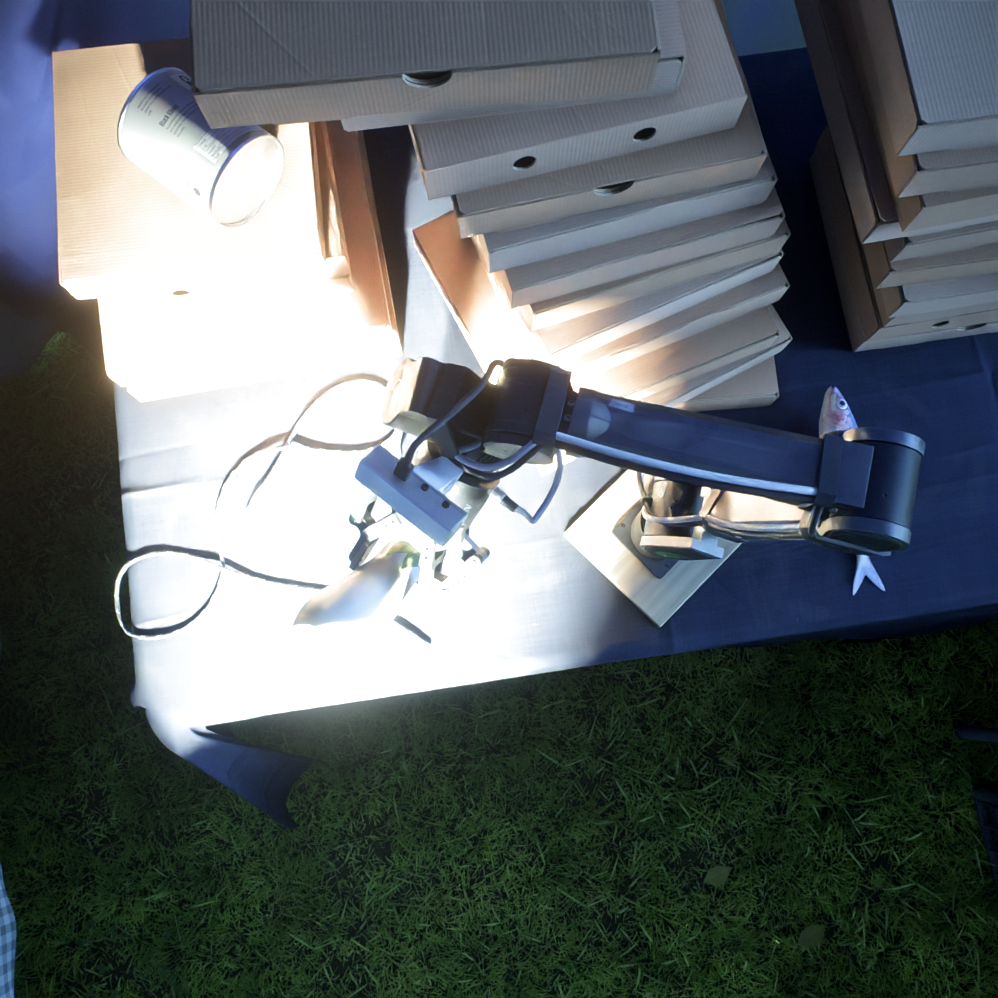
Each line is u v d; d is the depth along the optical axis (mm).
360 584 889
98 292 983
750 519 876
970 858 1749
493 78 663
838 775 1797
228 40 655
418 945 1735
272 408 1159
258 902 1734
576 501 1138
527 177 781
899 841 1775
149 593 1117
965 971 1721
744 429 721
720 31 757
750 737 1810
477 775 1785
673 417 726
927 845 1755
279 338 1078
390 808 1784
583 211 816
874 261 991
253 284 1029
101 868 1765
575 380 1019
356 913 1751
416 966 1725
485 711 1807
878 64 791
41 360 1946
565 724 1807
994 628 1825
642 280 908
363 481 739
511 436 723
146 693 1098
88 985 1728
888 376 1168
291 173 973
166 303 1035
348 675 1101
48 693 1809
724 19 808
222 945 1740
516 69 656
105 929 1745
